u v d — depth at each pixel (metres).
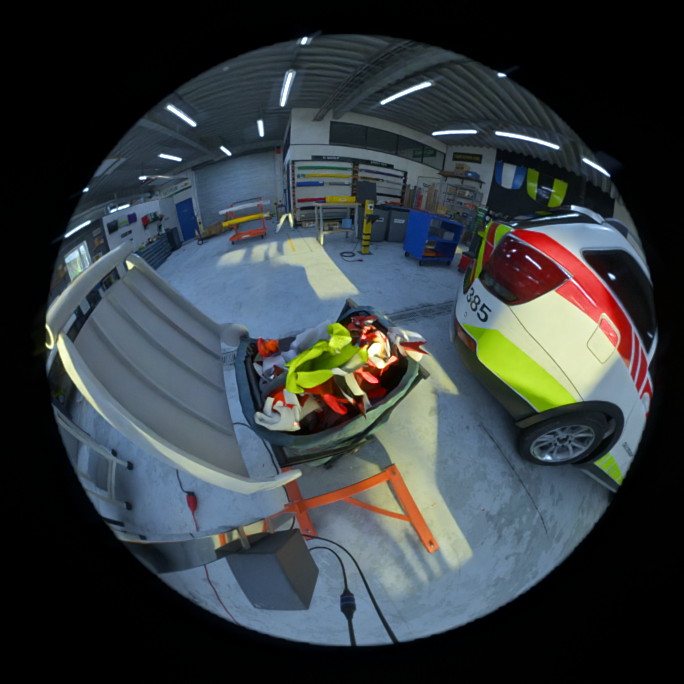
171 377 0.189
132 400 0.095
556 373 0.393
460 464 0.740
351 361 0.360
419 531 0.435
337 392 0.399
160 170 1.816
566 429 0.403
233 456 0.229
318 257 2.575
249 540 0.141
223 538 0.099
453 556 0.347
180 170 2.682
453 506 0.573
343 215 4.525
